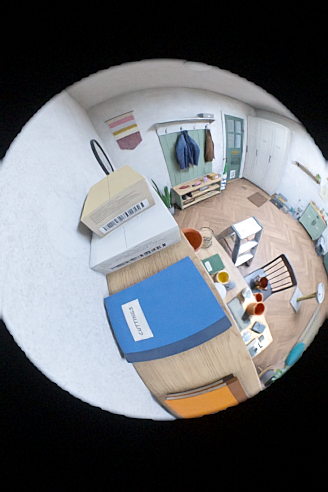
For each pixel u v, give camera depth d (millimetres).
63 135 141
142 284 171
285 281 939
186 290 149
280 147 703
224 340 105
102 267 201
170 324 126
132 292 167
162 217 202
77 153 261
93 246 215
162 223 194
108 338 120
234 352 83
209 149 1532
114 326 137
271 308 856
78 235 194
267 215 1682
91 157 427
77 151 261
